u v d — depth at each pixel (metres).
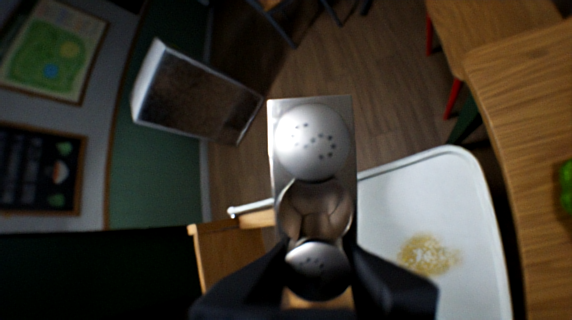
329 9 1.106
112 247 1.123
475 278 0.221
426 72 0.920
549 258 0.161
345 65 1.212
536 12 0.334
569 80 0.162
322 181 0.116
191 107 1.199
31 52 0.749
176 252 1.538
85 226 0.927
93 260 0.986
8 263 0.582
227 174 1.726
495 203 0.673
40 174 0.759
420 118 0.927
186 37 2.008
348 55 1.207
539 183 0.185
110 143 1.184
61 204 0.830
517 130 0.210
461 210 0.253
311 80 1.349
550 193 0.173
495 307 0.193
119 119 1.272
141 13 1.534
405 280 0.066
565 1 0.475
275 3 1.023
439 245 0.264
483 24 0.434
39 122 0.793
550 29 0.174
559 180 0.167
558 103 0.172
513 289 0.556
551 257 0.160
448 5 0.500
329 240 0.114
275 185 0.148
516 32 0.375
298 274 0.107
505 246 0.616
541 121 0.188
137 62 1.463
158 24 1.697
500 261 0.197
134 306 1.097
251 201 1.522
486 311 0.199
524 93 0.204
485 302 0.203
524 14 0.356
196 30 2.167
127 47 1.391
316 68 1.338
